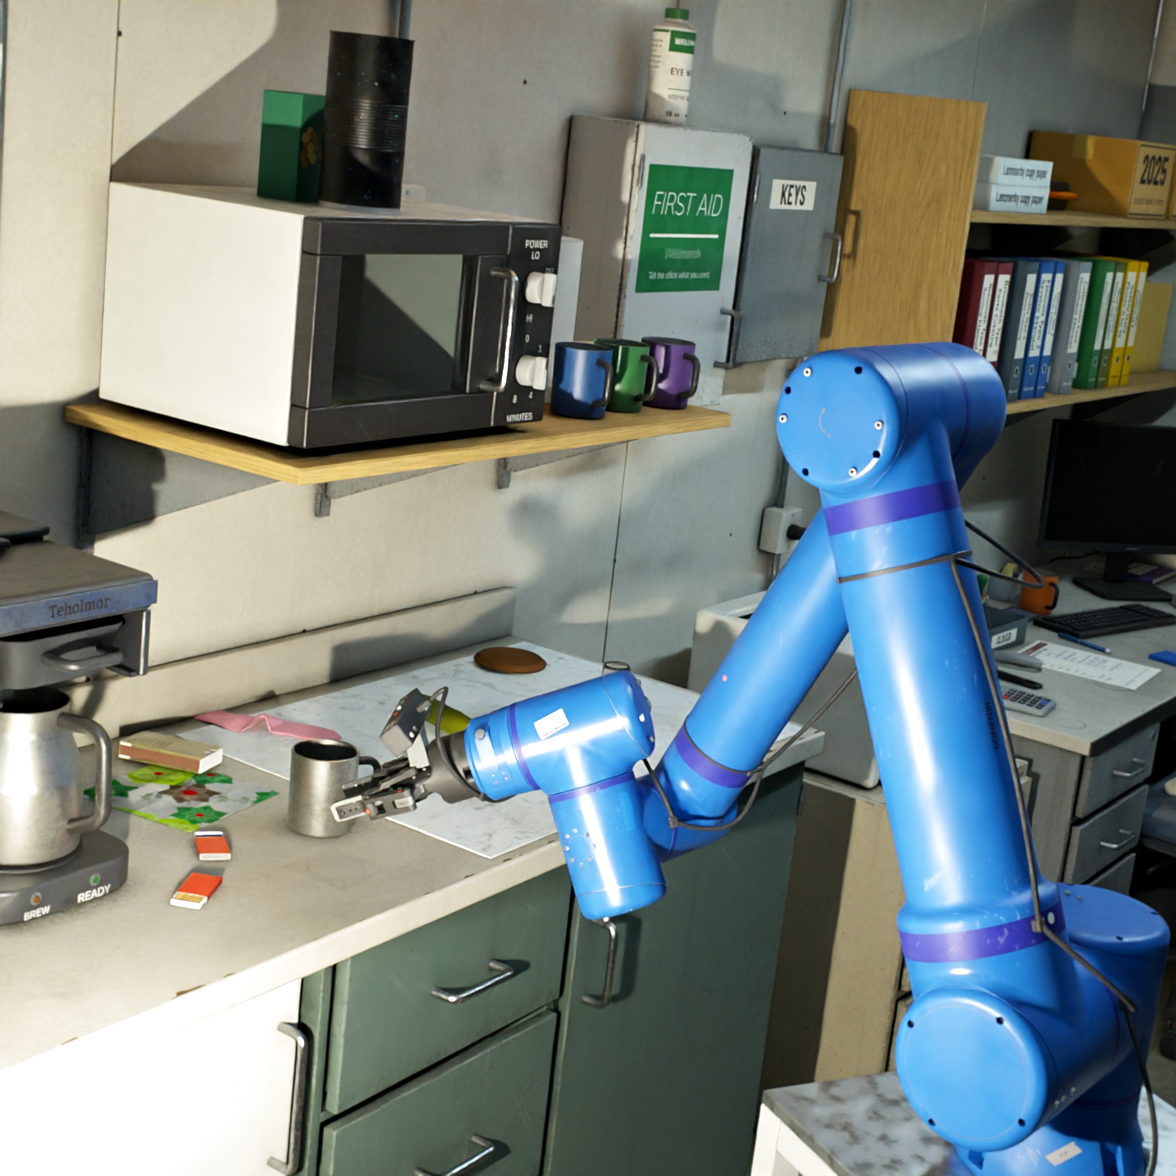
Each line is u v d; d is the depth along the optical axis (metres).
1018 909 1.810
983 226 4.473
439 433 2.480
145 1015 1.837
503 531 3.202
